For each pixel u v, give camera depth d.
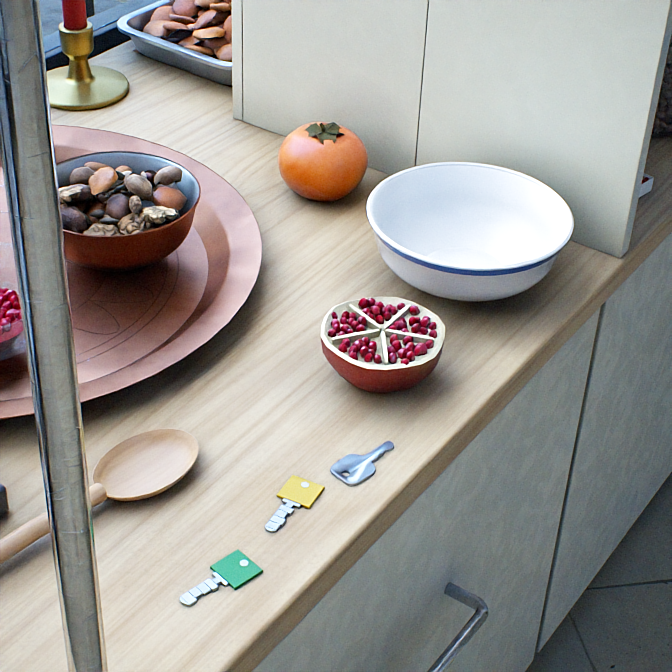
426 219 1.043
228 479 0.817
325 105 1.144
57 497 0.542
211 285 0.978
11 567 0.750
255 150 1.167
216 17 1.311
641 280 1.115
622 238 1.032
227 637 0.714
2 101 0.436
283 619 0.737
